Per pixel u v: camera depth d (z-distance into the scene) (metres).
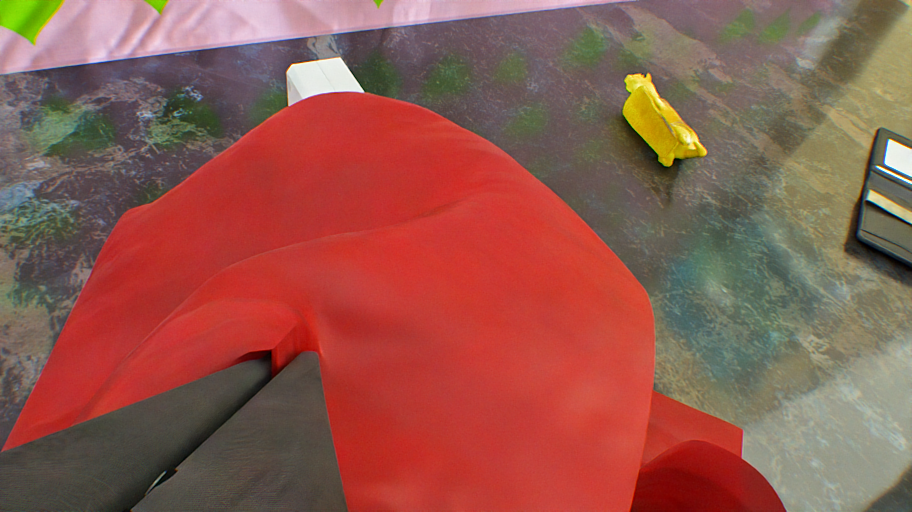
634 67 0.503
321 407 0.088
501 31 0.508
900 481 0.284
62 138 0.347
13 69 0.376
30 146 0.339
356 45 0.459
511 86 0.455
